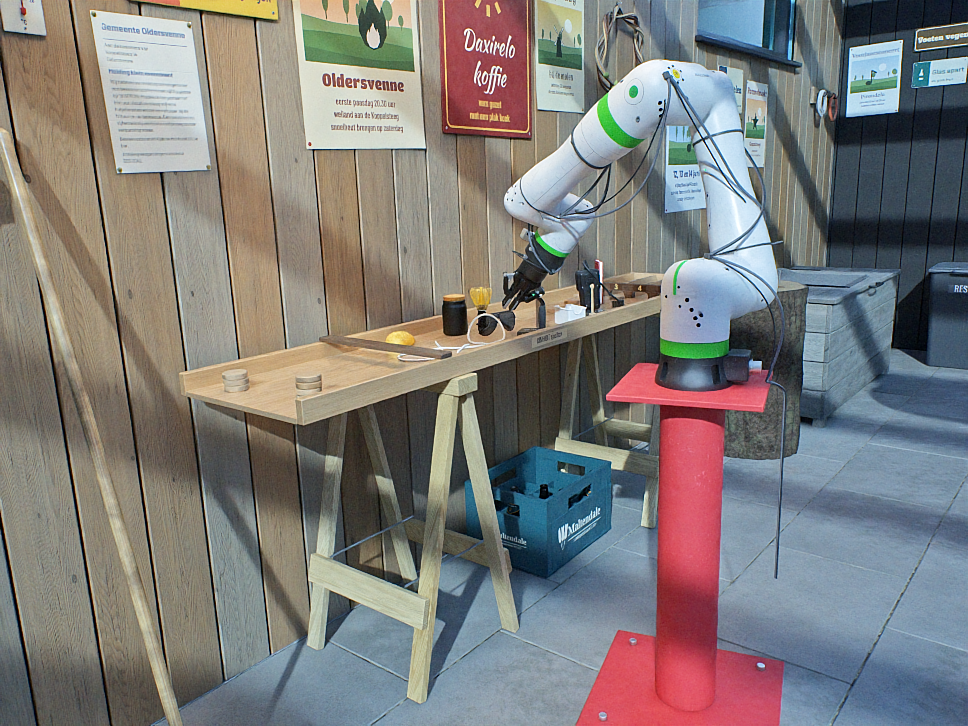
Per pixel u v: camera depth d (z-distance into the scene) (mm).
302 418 1430
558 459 2707
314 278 1977
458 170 2354
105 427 1607
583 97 2823
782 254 4681
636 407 3442
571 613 2158
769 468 3169
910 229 5022
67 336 1402
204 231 1726
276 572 1994
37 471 1514
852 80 5057
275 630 2014
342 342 1902
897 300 5152
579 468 3119
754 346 3163
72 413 1552
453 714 1767
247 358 1791
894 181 5025
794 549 2481
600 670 1884
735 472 3139
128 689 1717
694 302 1523
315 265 1974
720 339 1548
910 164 4951
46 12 1434
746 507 2806
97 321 1569
